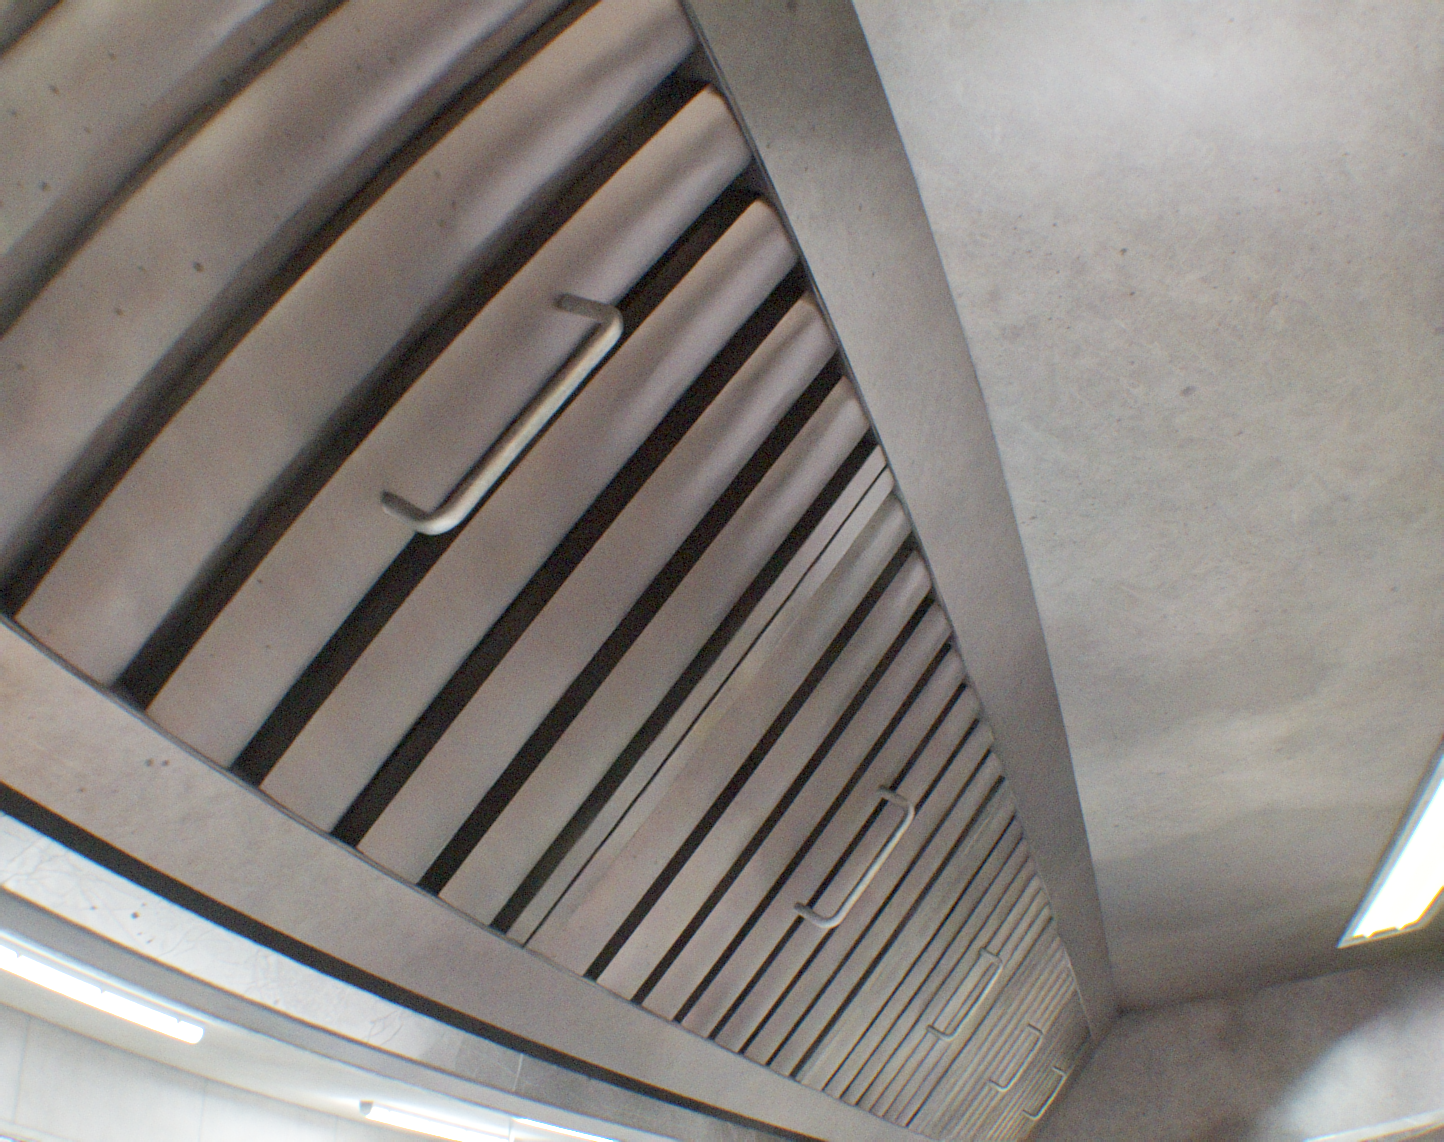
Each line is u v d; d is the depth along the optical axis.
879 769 0.809
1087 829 1.346
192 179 0.301
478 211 0.386
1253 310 0.633
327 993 0.472
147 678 0.372
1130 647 0.974
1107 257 0.609
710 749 0.635
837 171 0.517
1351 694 1.053
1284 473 0.763
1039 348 0.674
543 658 0.502
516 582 0.473
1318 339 0.648
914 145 0.553
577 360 0.405
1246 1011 2.239
